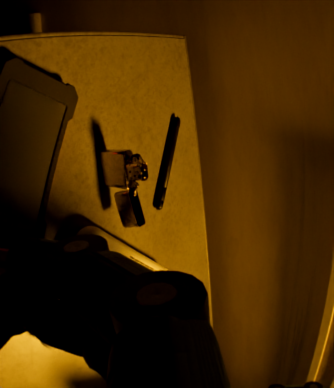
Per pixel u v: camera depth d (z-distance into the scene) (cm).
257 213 50.4
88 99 30.9
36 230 25.7
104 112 32.8
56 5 61.3
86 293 8.3
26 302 11.7
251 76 43.7
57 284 9.9
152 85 38.3
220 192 53.3
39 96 24.6
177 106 42.7
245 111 46.1
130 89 35.4
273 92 42.6
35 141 24.8
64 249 10.2
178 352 5.4
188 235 47.9
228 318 61.4
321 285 47.2
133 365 5.2
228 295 59.4
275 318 54.6
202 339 5.9
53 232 29.1
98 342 10.1
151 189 40.1
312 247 46.4
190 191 47.1
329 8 33.5
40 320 11.7
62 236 30.0
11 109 22.6
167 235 43.7
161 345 5.6
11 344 25.3
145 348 5.5
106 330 7.5
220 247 56.9
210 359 5.4
